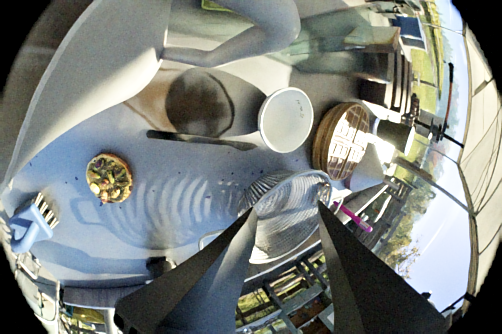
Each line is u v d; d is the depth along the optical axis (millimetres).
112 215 176
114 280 216
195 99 174
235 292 63
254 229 87
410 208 11769
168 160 190
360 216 2452
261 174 270
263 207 307
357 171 388
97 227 167
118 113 137
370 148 381
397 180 4197
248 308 3263
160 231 226
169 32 123
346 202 518
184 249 266
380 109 391
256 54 65
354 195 534
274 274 2711
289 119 234
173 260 266
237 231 70
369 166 375
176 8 110
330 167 293
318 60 222
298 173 202
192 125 187
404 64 265
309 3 163
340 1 175
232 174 244
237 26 151
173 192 211
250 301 2979
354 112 261
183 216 235
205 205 246
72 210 135
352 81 280
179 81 157
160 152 181
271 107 213
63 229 128
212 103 186
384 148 532
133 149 163
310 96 247
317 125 282
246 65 182
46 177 95
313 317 1936
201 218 253
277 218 340
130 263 221
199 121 189
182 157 198
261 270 324
